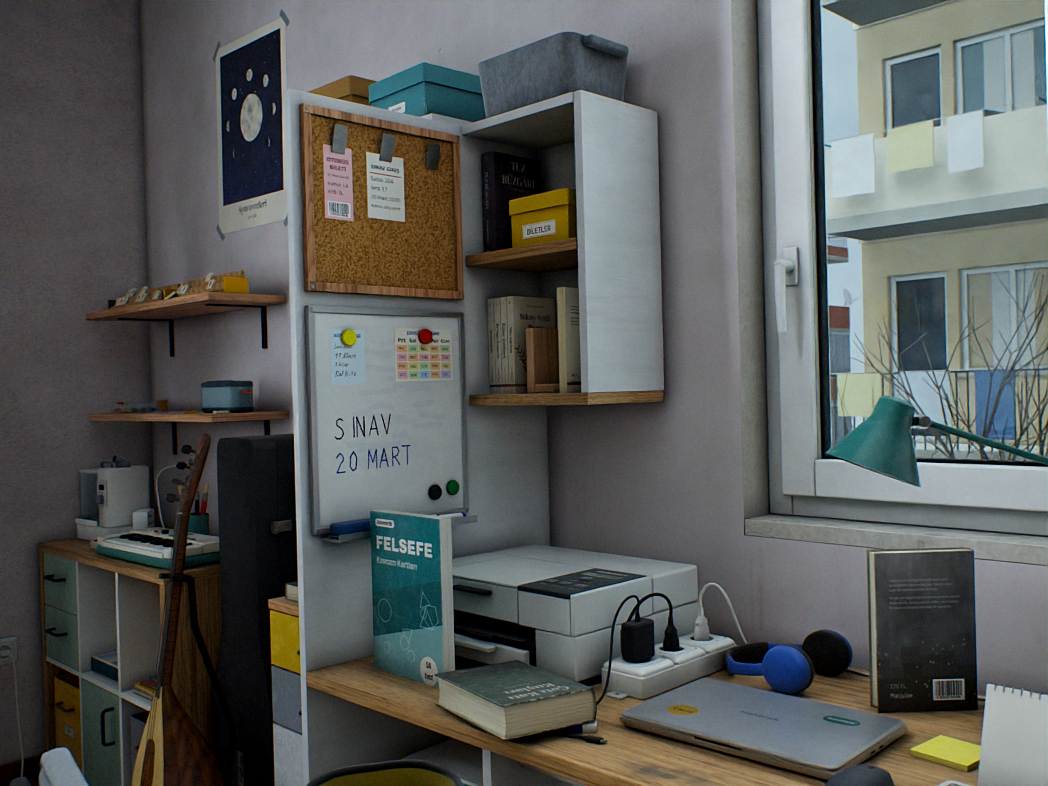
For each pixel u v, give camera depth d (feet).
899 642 4.687
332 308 5.755
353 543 5.883
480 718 4.567
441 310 6.386
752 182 6.103
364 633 5.929
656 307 6.273
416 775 3.528
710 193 6.096
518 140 6.715
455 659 5.812
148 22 11.559
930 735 4.381
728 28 5.976
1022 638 4.867
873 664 4.772
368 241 5.957
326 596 5.745
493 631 5.625
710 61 6.073
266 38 9.713
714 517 6.131
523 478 6.888
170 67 11.189
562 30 6.936
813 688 5.089
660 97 6.348
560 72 5.990
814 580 5.658
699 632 5.521
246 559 8.304
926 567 4.686
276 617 7.739
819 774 3.907
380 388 6.001
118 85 11.511
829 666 5.257
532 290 6.976
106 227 11.391
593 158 5.866
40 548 10.735
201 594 8.849
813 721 4.391
